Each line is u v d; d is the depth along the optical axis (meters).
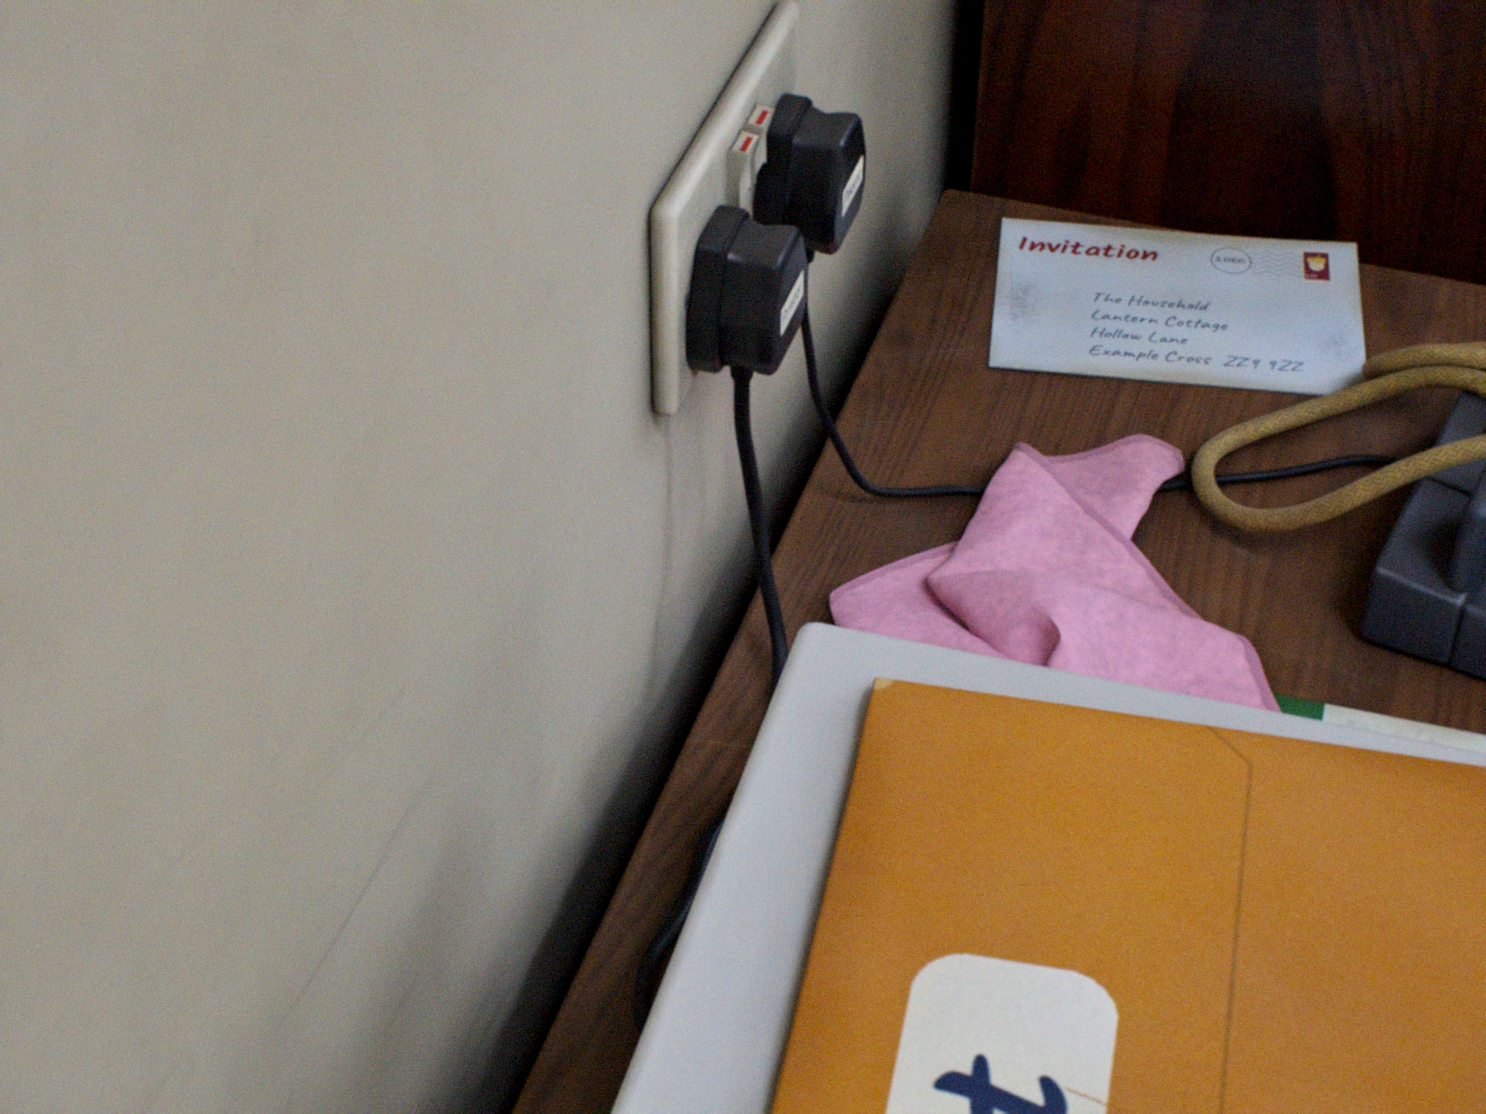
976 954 0.697
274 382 0.607
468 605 0.774
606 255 0.832
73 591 0.533
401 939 0.779
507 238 0.740
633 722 0.987
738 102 0.914
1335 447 1.113
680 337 0.901
